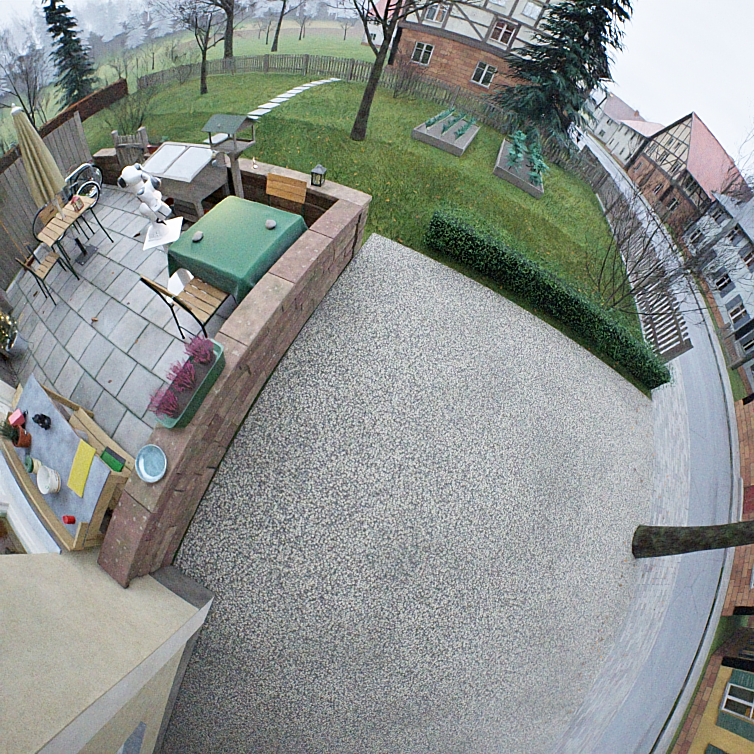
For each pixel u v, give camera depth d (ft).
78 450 3.166
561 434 8.738
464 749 3.366
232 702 3.484
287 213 6.727
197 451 4.878
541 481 7.895
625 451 9.170
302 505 6.385
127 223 8.496
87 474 3.095
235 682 3.899
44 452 2.856
